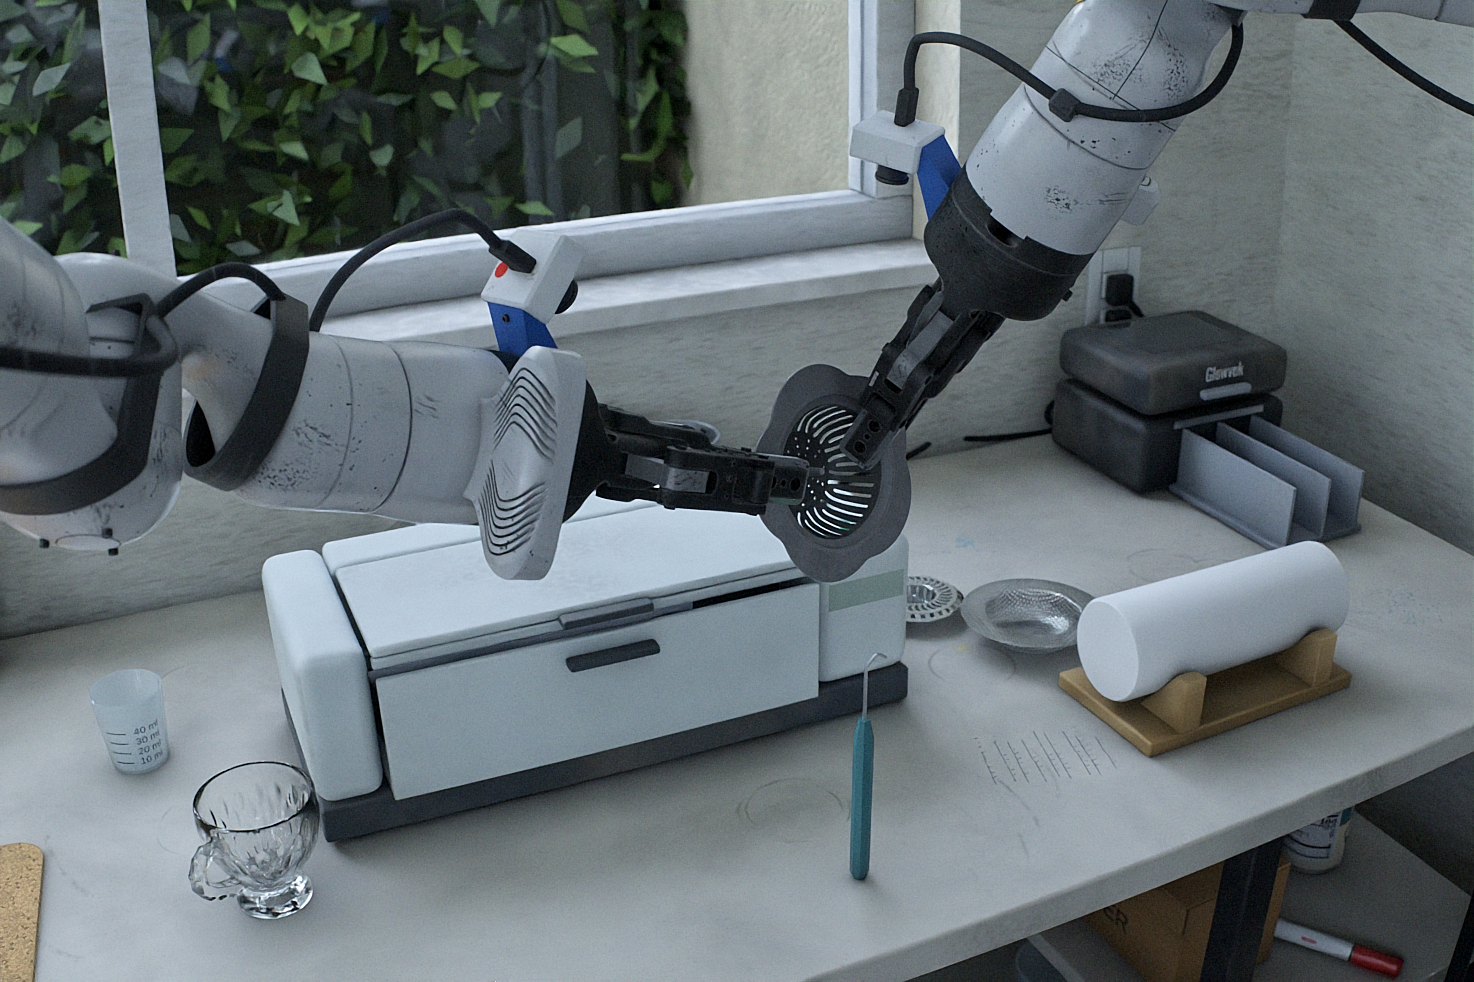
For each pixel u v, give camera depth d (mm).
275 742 1010
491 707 896
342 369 539
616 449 622
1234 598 991
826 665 1003
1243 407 1382
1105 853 874
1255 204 1561
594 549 978
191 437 562
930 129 692
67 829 908
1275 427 1354
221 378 530
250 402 512
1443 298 1384
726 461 622
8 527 1141
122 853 886
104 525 477
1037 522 1323
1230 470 1298
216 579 1236
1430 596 1164
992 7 1338
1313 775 937
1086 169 621
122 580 1200
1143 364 1330
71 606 1189
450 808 920
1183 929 1129
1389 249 1441
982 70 1359
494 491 565
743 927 824
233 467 521
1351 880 1296
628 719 941
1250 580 1005
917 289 1420
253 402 510
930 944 811
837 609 987
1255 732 990
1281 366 1378
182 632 1162
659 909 841
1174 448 1357
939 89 1388
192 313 500
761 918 831
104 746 1003
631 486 629
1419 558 1231
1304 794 918
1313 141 1511
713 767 977
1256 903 989
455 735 893
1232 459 1293
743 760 984
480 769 909
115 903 839
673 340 1334
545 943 814
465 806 924
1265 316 1627
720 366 1363
